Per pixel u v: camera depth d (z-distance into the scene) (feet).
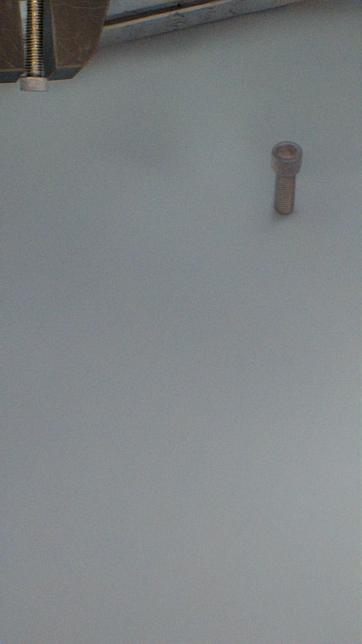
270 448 2.796
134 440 2.810
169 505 2.720
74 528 2.692
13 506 2.722
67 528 2.692
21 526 2.695
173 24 3.524
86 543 2.672
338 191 3.209
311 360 2.924
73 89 3.419
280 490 2.738
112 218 3.166
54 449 2.799
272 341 2.955
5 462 2.782
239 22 3.560
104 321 2.991
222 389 2.882
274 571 2.633
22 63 1.840
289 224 3.150
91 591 2.612
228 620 2.574
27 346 2.953
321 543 2.667
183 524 2.695
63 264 3.086
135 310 3.008
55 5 1.851
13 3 1.840
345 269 3.071
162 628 2.566
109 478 2.758
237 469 2.767
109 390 2.884
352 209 3.176
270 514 2.706
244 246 3.113
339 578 2.623
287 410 2.850
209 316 2.996
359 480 2.750
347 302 3.016
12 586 2.619
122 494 2.736
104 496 2.733
